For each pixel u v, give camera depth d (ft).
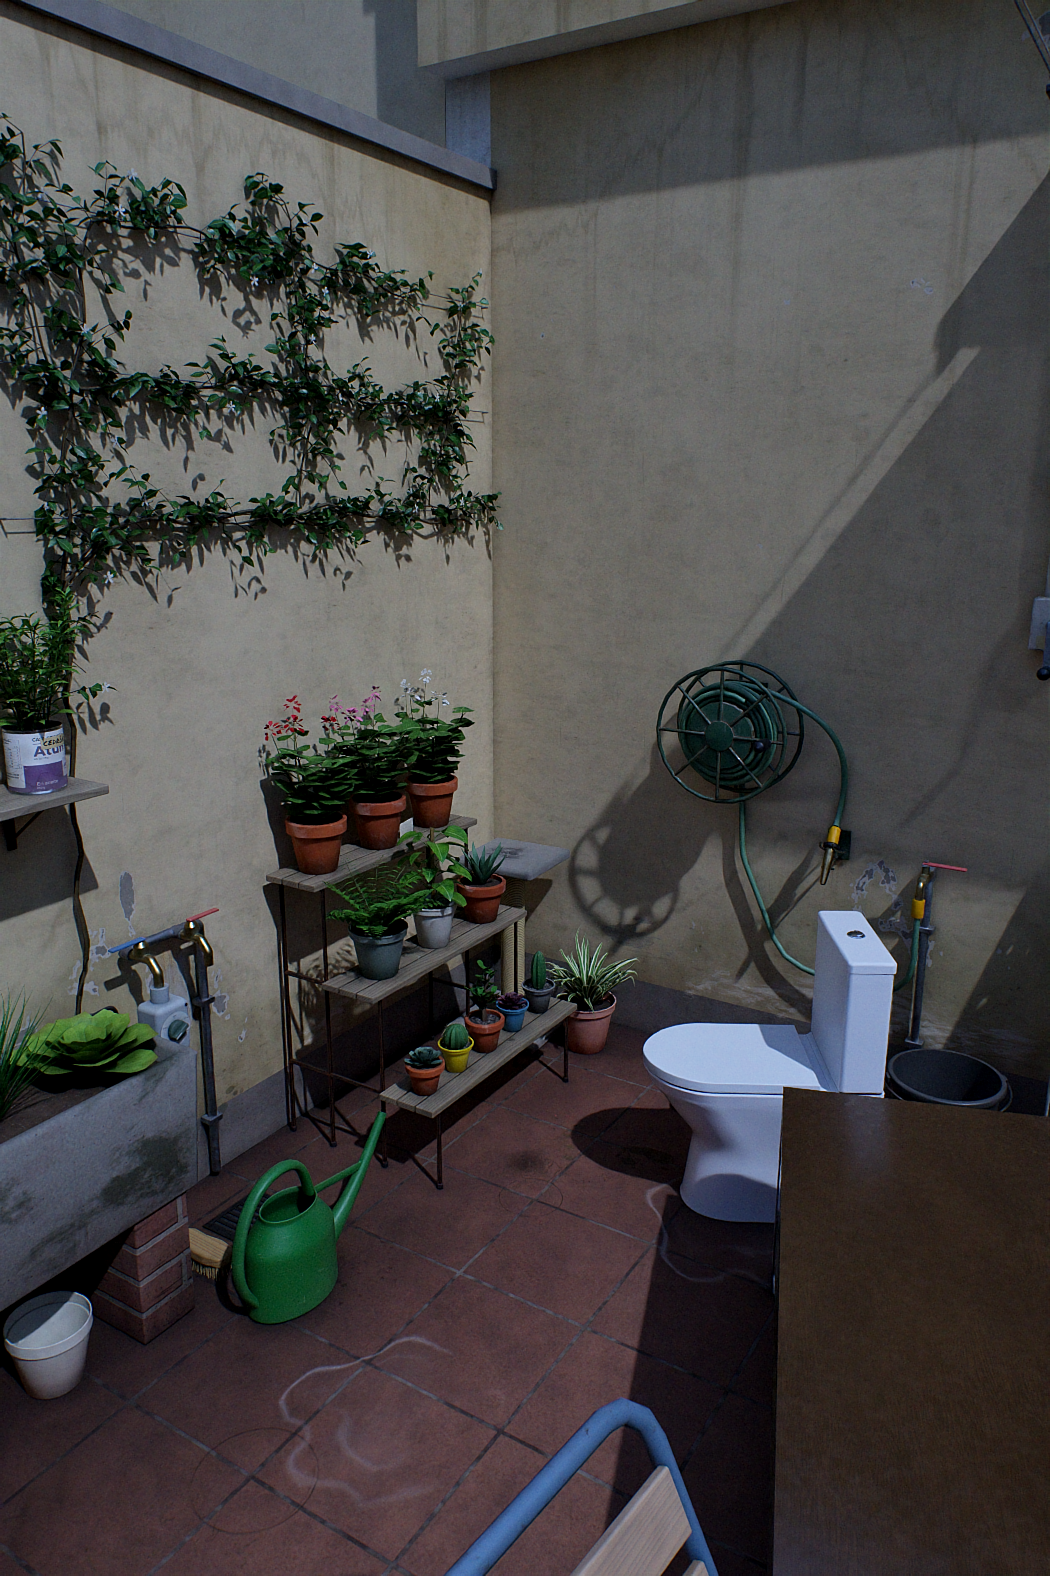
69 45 6.685
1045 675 8.231
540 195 10.083
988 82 8.089
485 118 10.213
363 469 9.364
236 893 8.764
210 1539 5.815
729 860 10.433
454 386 10.257
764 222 9.107
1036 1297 5.460
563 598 10.798
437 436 10.142
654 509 10.118
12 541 6.792
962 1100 9.169
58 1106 6.655
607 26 9.137
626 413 10.072
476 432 10.635
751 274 9.246
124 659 7.591
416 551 10.103
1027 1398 4.850
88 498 7.195
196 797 8.290
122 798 7.727
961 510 8.765
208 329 7.824
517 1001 9.644
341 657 9.438
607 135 9.647
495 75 10.077
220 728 8.400
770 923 10.255
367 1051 10.460
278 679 8.846
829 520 9.317
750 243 9.199
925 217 8.481
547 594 10.883
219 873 8.584
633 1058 10.767
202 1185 8.780
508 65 9.978
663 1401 6.706
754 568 9.739
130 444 7.409
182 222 7.526
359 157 8.849
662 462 9.987
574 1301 7.533
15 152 6.365
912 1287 5.526
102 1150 6.558
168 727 7.984
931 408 8.730
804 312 9.085
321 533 8.990
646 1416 3.221
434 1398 6.726
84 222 6.919
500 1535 2.769
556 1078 10.397
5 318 6.572
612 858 11.103
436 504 10.260
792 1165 6.526
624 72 9.460
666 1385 6.826
